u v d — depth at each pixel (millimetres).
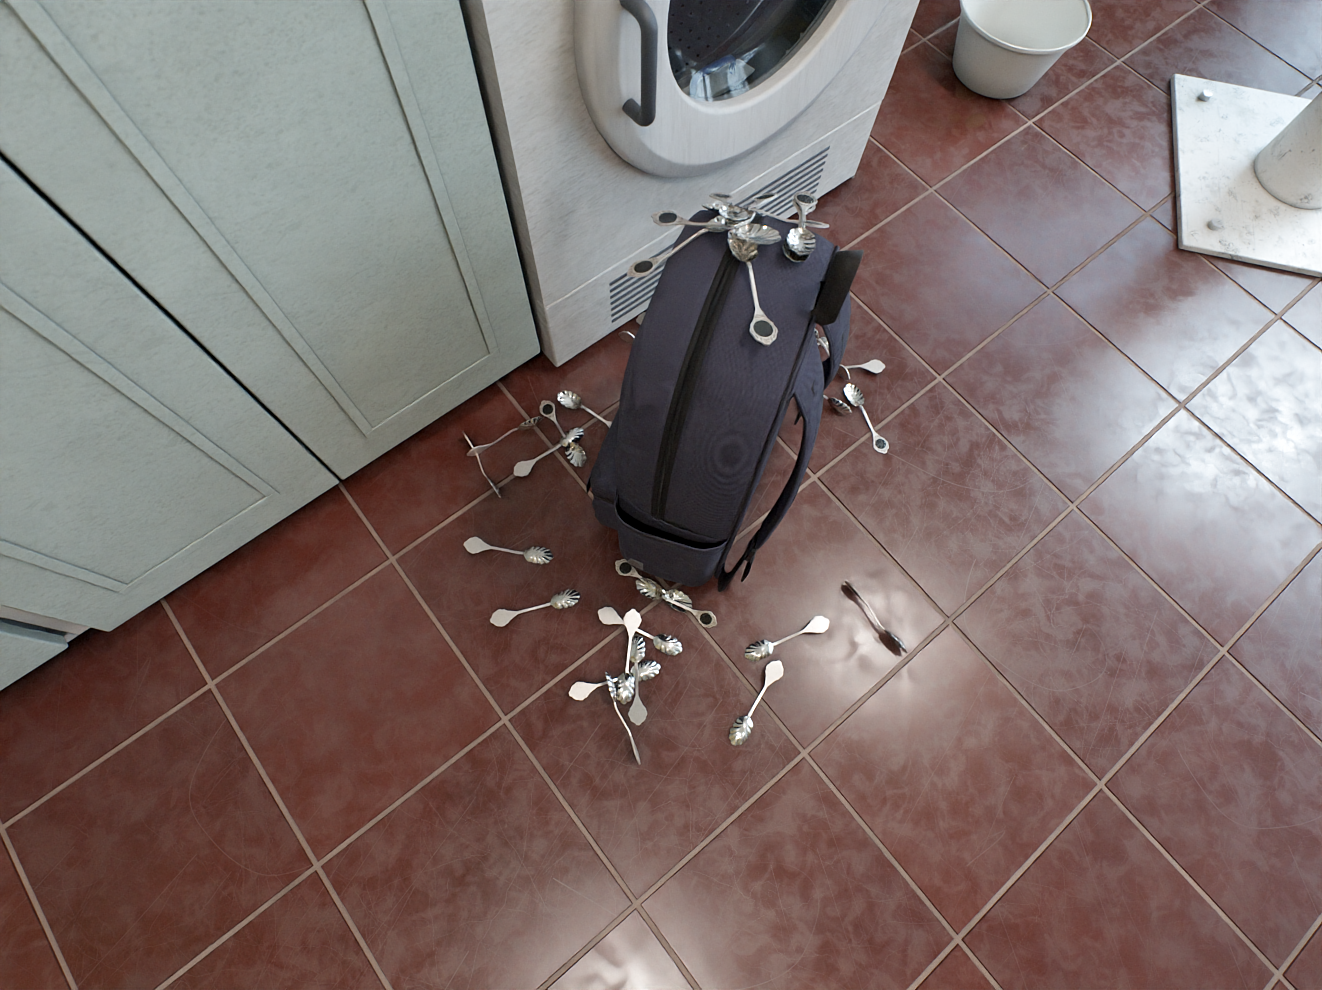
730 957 777
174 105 439
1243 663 909
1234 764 864
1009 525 967
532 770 839
